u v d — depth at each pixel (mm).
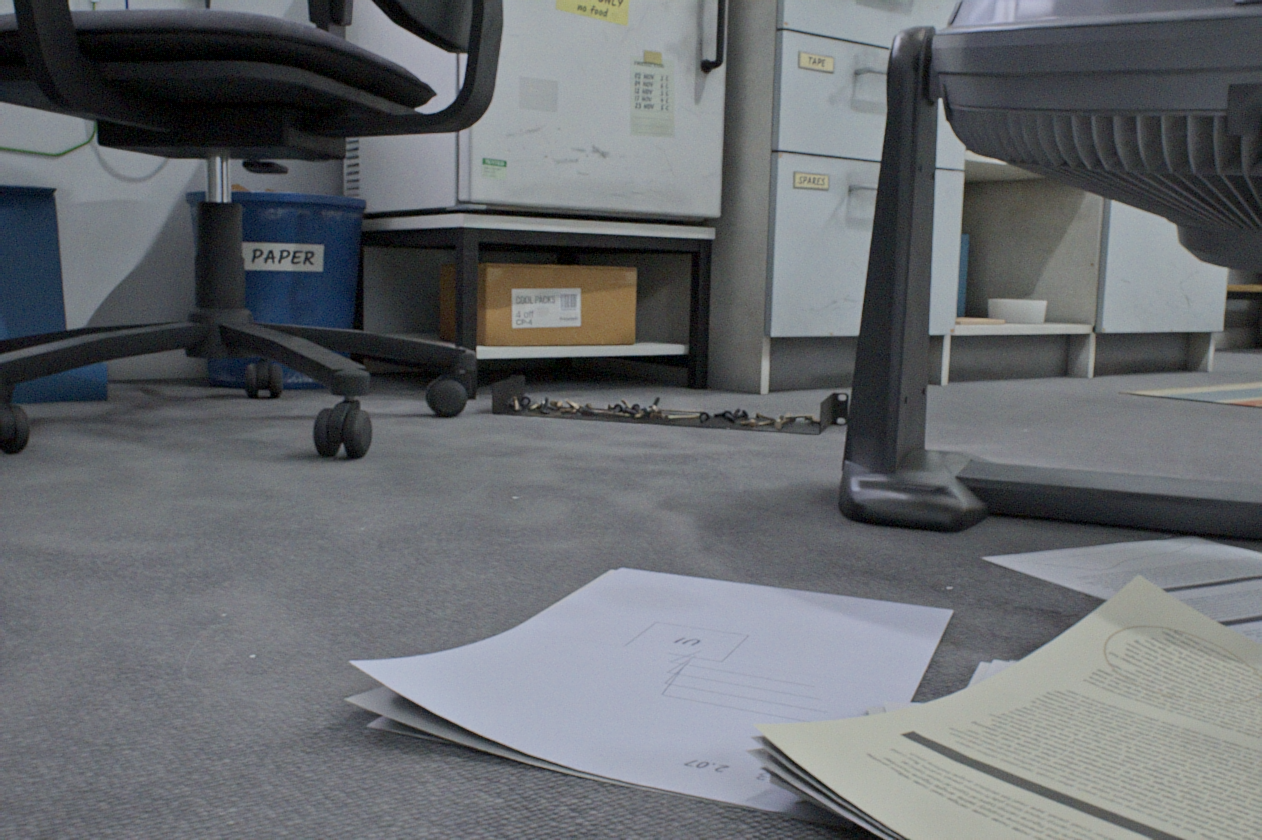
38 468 1079
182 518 883
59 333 1424
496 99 1685
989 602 706
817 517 946
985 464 1039
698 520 923
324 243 1799
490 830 402
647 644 605
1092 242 2425
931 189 1034
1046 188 2509
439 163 1751
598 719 501
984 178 2550
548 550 810
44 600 661
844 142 1952
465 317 1720
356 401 1196
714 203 1933
